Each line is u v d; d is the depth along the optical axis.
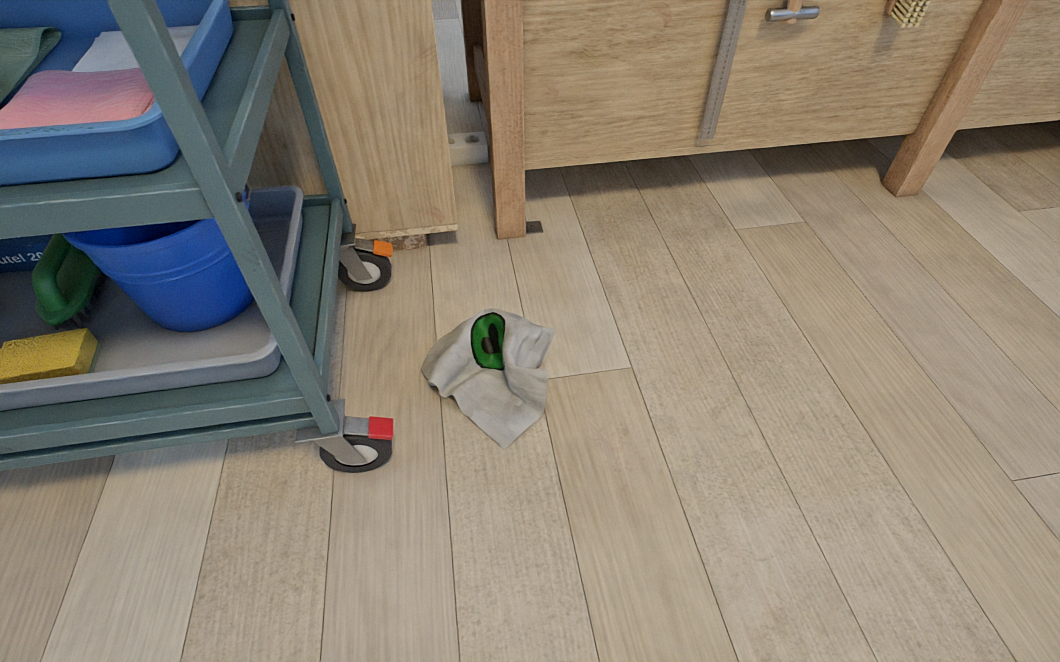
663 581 0.761
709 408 0.946
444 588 0.755
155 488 0.850
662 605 0.741
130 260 0.667
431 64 0.920
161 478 0.861
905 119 1.239
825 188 1.372
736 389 0.972
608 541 0.797
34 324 0.796
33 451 0.717
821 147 1.498
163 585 0.757
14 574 0.767
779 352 1.028
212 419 0.704
